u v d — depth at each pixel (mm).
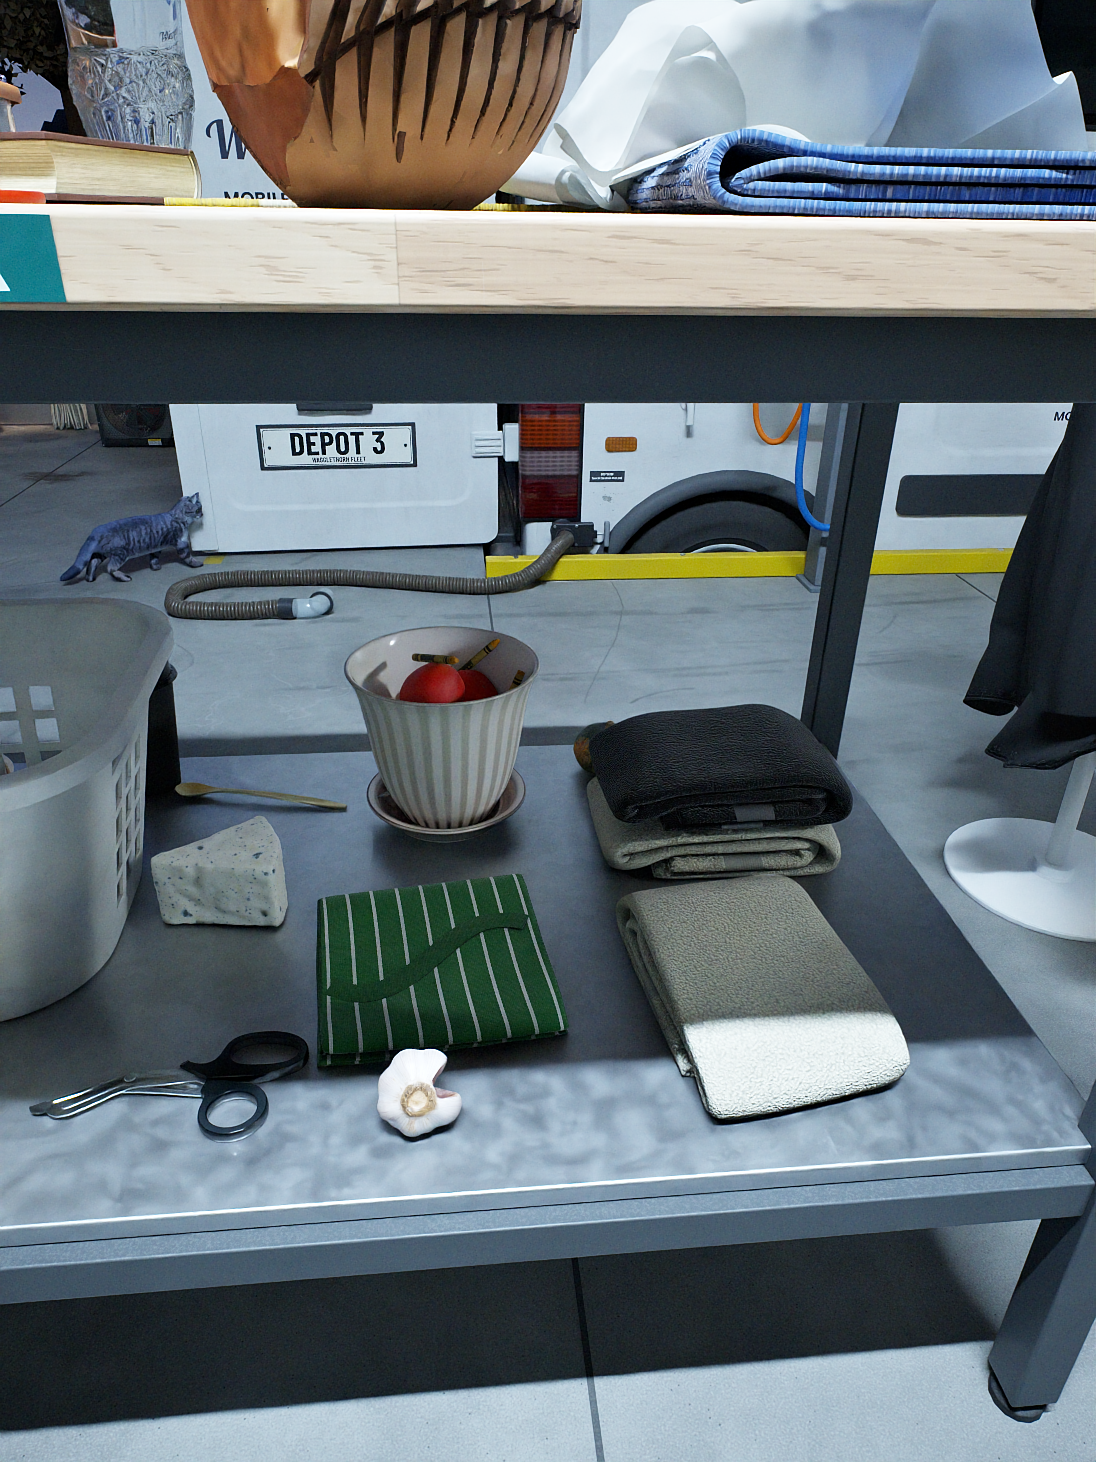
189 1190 628
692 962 754
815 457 2786
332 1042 716
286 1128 672
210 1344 835
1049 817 1598
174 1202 620
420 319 373
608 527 2769
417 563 2721
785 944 775
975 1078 720
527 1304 869
